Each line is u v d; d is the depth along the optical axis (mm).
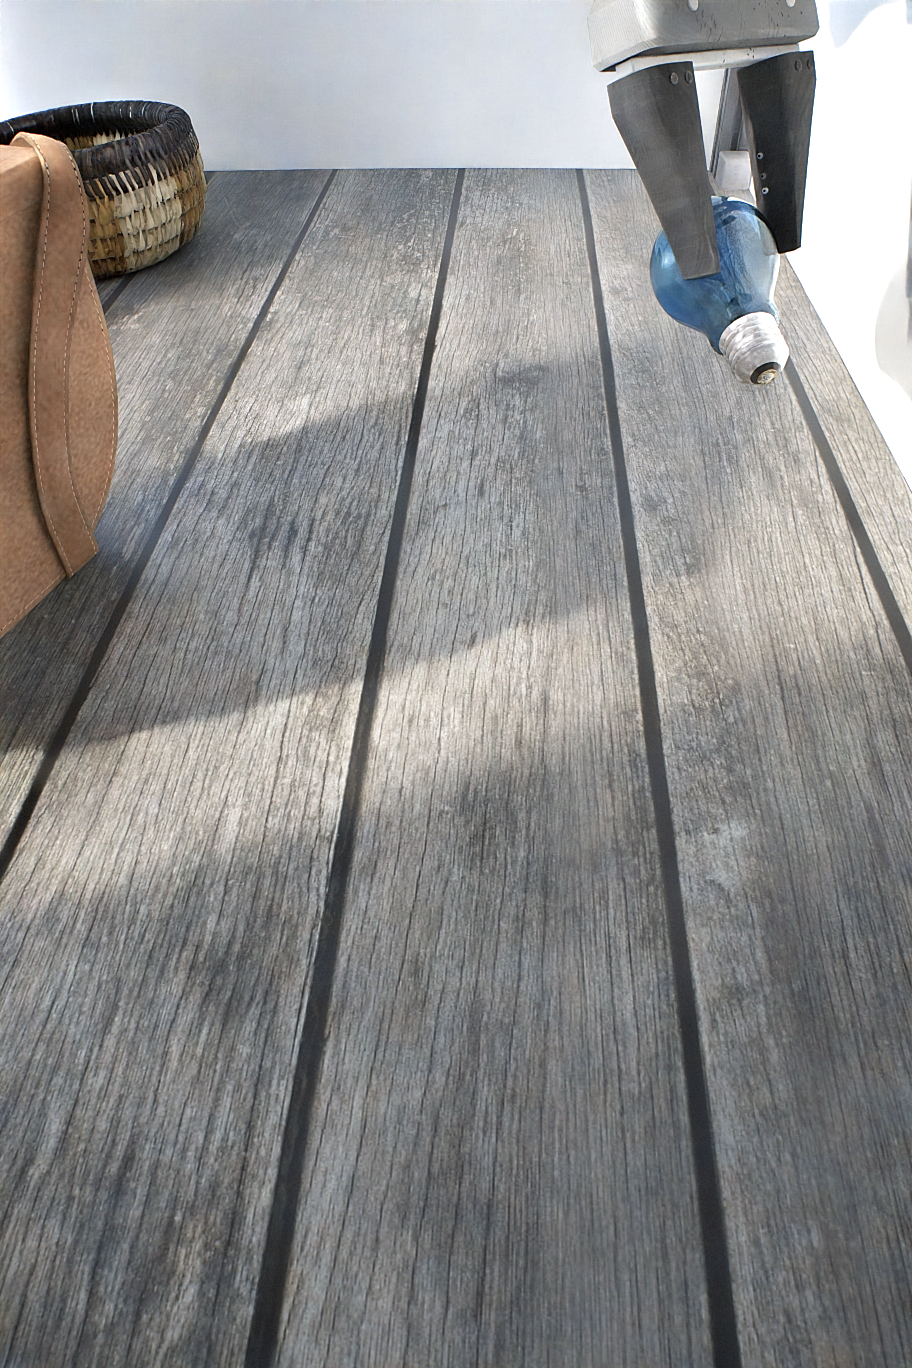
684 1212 249
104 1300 236
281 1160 261
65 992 298
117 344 632
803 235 677
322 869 330
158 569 454
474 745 370
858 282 567
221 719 382
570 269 706
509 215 793
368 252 739
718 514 477
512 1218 249
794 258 699
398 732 376
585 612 425
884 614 420
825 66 627
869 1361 222
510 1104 271
